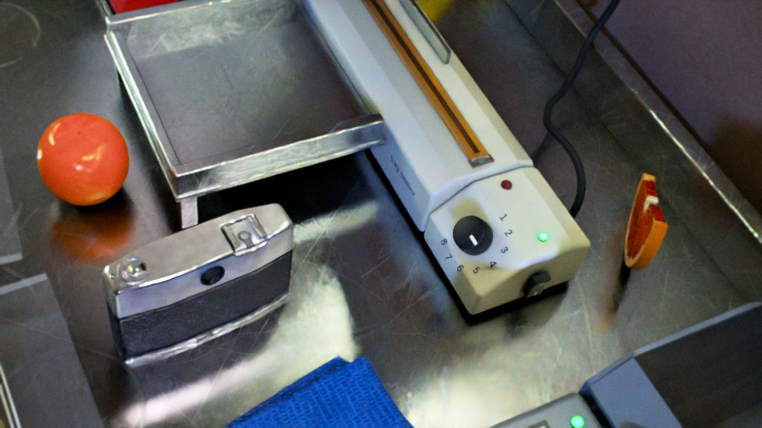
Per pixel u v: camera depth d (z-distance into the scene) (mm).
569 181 735
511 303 657
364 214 691
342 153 674
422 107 683
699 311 673
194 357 602
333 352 617
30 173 677
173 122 671
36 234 646
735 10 666
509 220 631
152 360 597
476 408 604
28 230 647
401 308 644
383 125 674
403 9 749
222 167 629
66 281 626
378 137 682
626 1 769
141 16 706
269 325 623
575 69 754
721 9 678
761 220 666
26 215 654
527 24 841
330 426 573
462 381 615
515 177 656
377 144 684
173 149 638
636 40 771
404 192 685
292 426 570
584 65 781
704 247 708
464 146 660
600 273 683
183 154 654
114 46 700
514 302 658
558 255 623
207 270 553
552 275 644
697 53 712
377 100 692
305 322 628
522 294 646
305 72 719
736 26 670
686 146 703
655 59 757
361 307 641
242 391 592
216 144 663
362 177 712
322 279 651
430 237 665
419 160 659
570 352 638
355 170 716
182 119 674
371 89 698
